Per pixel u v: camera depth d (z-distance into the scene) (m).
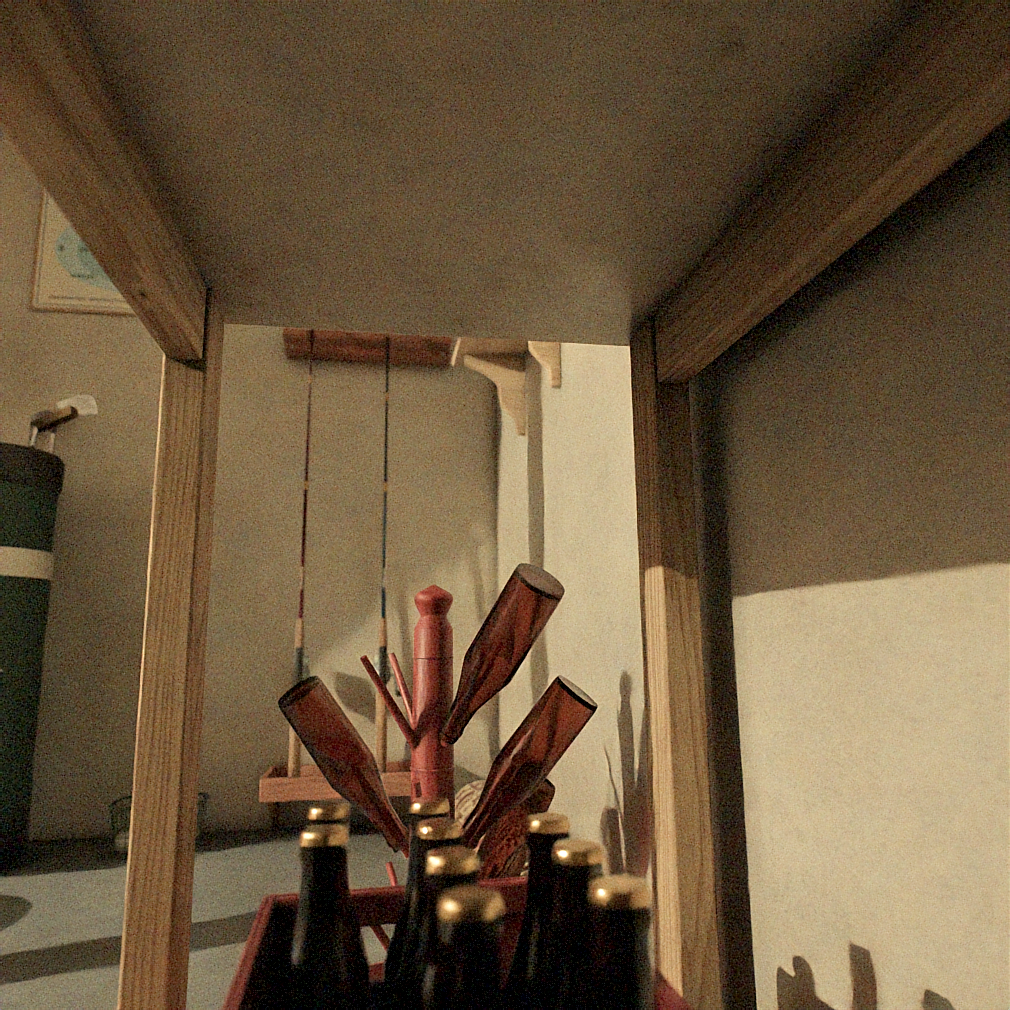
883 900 0.501
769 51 0.416
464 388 2.171
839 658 0.553
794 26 0.399
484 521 2.115
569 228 0.593
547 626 1.484
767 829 0.649
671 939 0.671
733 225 0.588
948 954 0.444
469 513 2.112
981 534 0.426
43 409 1.969
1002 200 0.416
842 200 0.449
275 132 0.478
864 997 0.518
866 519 0.526
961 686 0.438
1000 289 0.416
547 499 1.505
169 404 0.661
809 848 0.586
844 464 0.552
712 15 0.391
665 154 0.504
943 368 0.457
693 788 0.681
